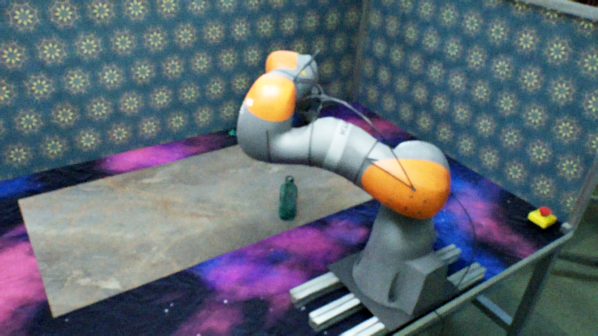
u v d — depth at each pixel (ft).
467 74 6.583
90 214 5.485
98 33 5.762
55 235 5.145
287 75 4.584
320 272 4.940
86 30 5.671
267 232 5.422
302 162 4.065
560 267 9.058
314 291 4.537
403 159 3.813
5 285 4.515
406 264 4.237
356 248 5.295
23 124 5.767
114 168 6.333
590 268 9.090
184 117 6.962
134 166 6.406
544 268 6.130
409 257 4.220
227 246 5.178
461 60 6.607
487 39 6.195
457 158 7.096
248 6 6.707
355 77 8.413
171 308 4.414
